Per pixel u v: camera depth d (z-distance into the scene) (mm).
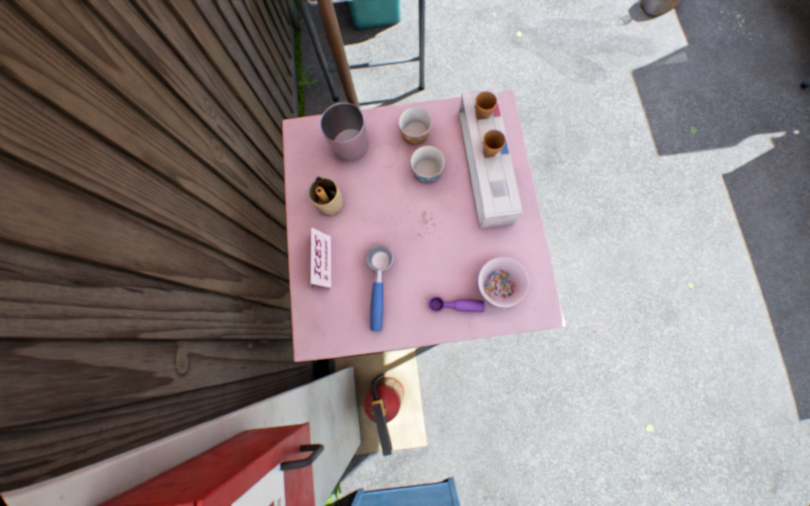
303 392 884
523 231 872
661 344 1557
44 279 444
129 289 583
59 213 474
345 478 1474
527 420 1505
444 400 1534
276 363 1127
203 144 866
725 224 1672
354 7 1840
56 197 475
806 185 1703
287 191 916
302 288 857
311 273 788
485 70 1906
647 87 1854
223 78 1022
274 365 1108
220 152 952
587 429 1488
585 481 1442
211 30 987
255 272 1080
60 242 466
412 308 838
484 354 1573
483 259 860
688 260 1638
